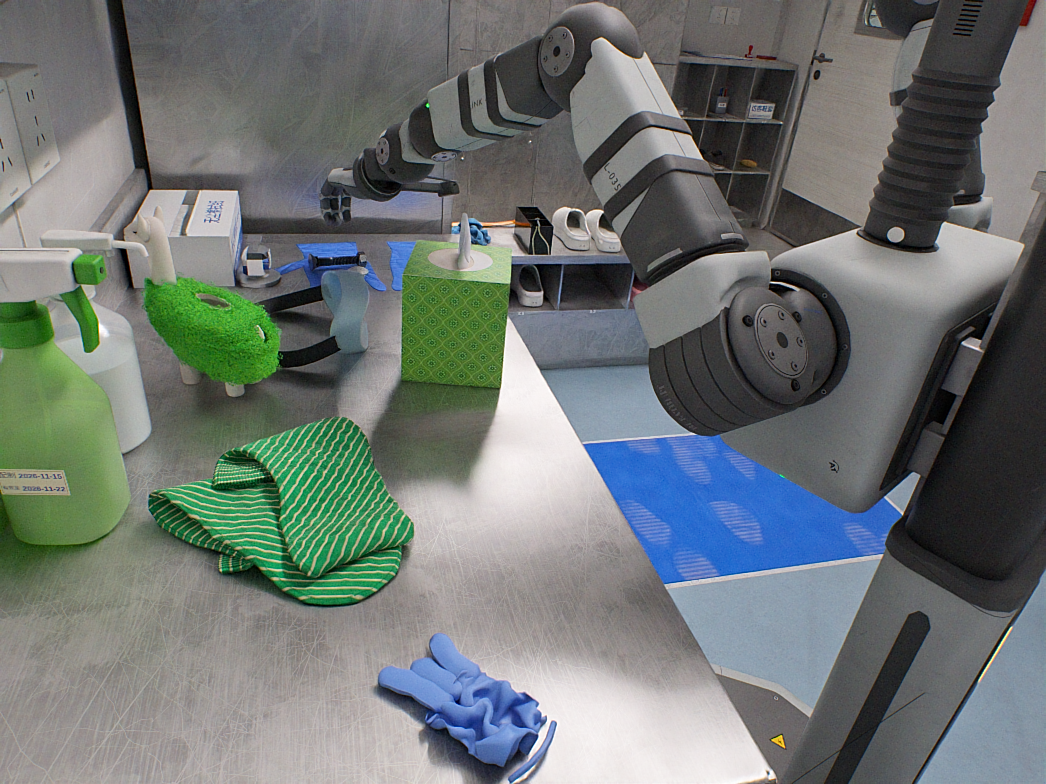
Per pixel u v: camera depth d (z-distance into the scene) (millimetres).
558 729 444
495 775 415
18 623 476
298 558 522
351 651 480
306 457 624
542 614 523
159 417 695
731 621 1666
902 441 621
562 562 571
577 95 608
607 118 588
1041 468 542
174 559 538
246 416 710
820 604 1739
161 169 1124
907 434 622
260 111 1120
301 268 1054
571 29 599
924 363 565
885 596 652
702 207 558
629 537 604
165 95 1076
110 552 538
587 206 4016
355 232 1252
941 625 618
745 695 1200
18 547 534
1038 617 1766
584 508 632
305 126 1147
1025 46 2838
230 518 560
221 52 1067
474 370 789
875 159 3615
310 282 1008
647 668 490
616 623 522
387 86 1148
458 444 700
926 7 724
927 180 601
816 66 3994
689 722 457
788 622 1679
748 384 516
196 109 1096
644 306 577
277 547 540
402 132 817
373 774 409
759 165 4440
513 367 847
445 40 1137
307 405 737
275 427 698
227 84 1090
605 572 566
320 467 615
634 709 461
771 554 1875
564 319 2541
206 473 628
